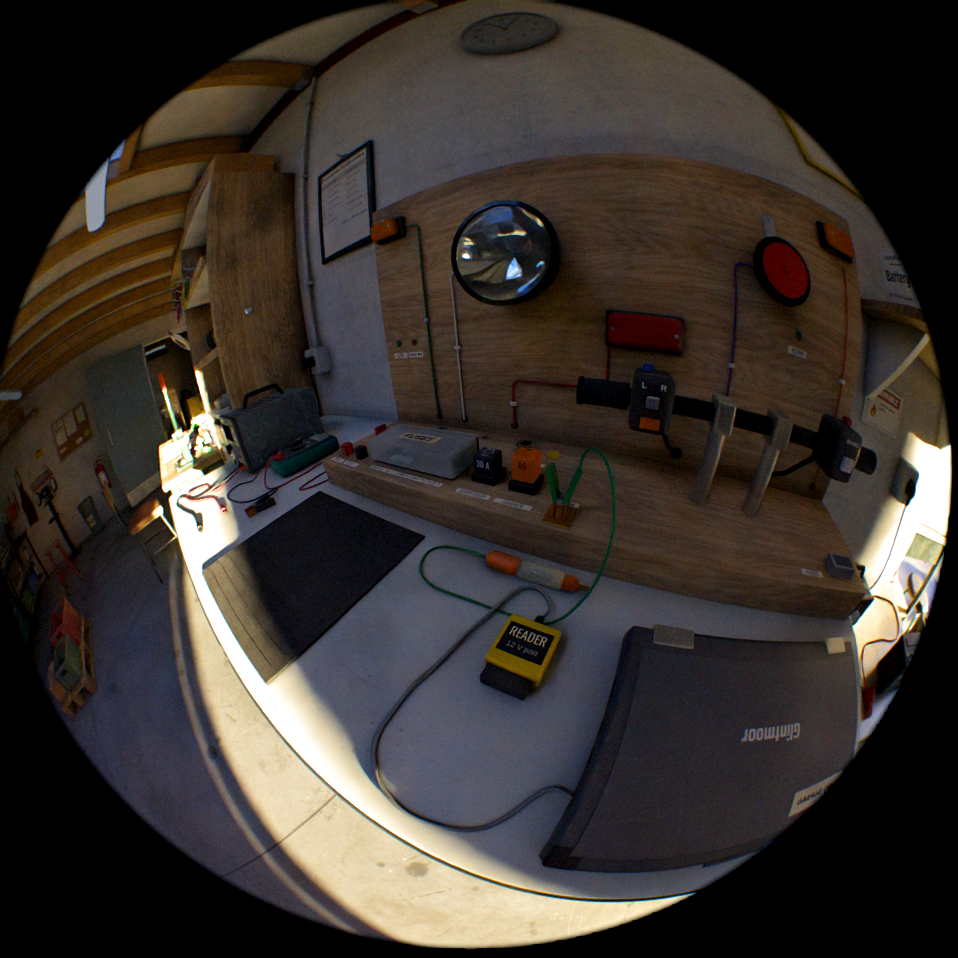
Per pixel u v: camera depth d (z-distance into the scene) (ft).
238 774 1.350
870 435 0.536
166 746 1.073
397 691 0.642
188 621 3.332
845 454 0.430
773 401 0.822
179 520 1.395
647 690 0.477
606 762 0.352
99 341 4.247
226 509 1.467
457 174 1.264
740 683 0.386
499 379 1.560
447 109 0.930
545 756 0.454
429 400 1.882
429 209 1.217
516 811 0.325
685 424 1.137
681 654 0.530
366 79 0.754
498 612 0.870
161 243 2.711
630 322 0.991
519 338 1.389
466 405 1.753
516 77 0.589
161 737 1.151
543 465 1.346
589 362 1.267
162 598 3.624
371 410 2.737
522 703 0.595
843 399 0.534
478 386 1.648
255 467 1.932
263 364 2.415
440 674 0.691
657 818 0.182
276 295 2.279
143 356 6.748
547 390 1.448
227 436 1.938
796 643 0.384
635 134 0.639
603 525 0.944
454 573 1.034
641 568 0.842
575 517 1.000
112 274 2.168
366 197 1.588
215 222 1.328
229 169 1.193
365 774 0.415
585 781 0.346
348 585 0.980
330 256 2.039
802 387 0.692
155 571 3.886
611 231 0.897
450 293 1.444
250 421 1.826
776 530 0.727
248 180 1.326
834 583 0.406
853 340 0.372
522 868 0.175
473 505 1.120
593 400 1.025
